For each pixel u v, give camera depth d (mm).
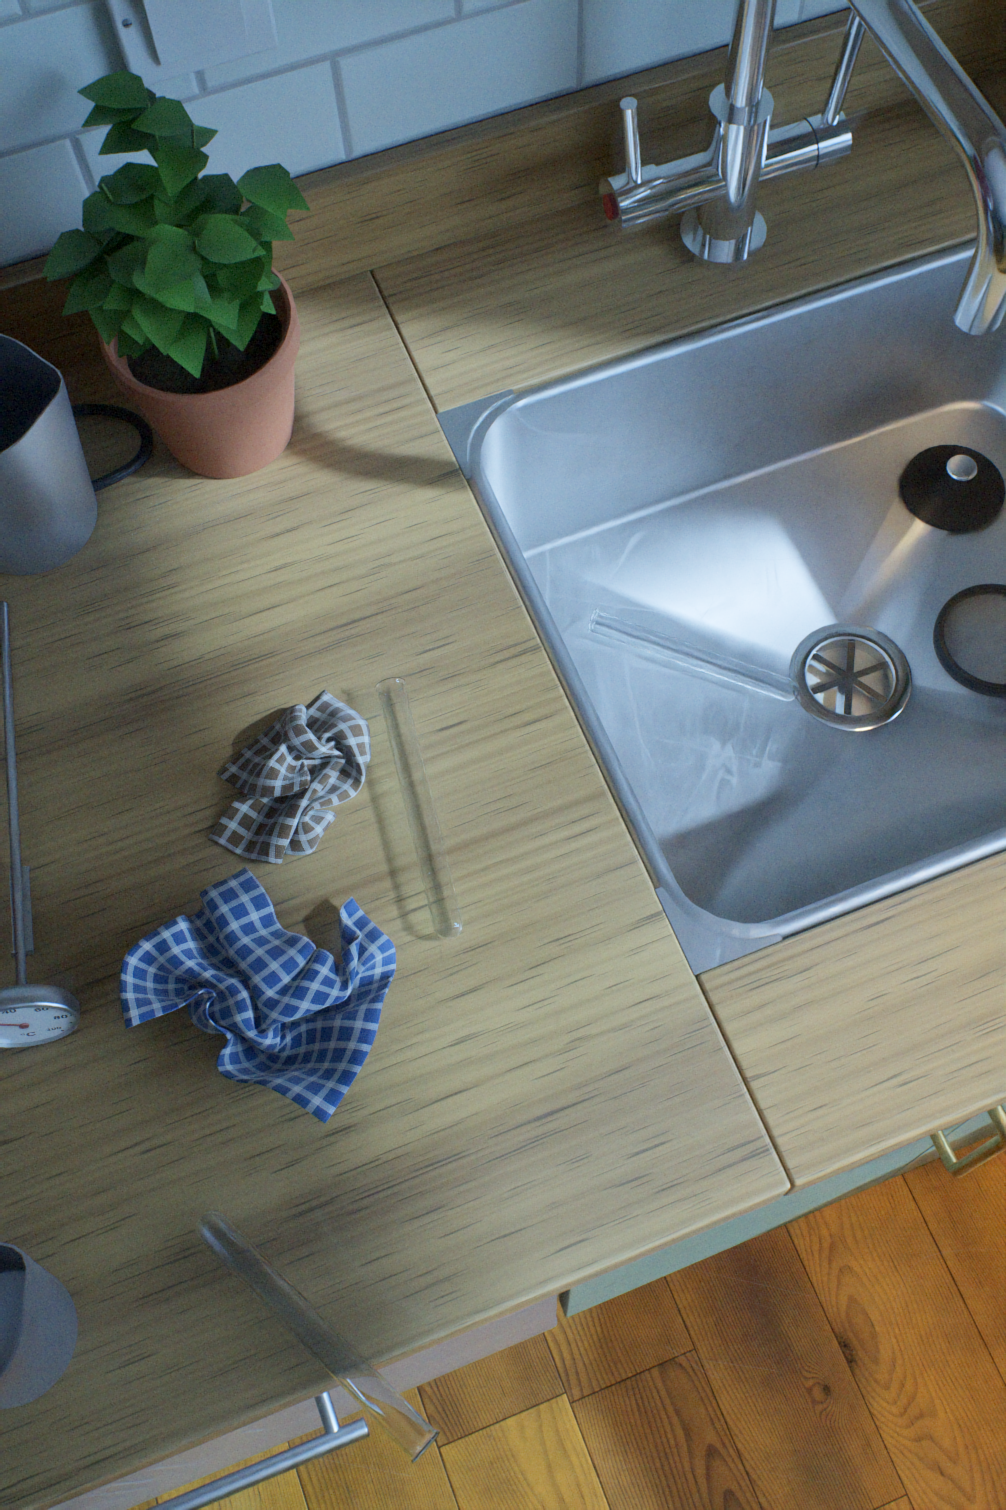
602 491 1046
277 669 848
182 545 883
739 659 1037
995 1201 1604
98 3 751
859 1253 1585
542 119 911
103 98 752
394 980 772
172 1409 690
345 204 909
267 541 883
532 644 851
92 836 808
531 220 982
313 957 758
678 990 767
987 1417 1517
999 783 995
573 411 949
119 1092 751
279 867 799
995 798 991
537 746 825
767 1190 725
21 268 870
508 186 948
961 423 1115
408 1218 723
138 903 792
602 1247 716
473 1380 1541
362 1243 719
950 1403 1523
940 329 1030
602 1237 718
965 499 1078
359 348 941
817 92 979
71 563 880
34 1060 758
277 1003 740
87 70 781
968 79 658
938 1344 1546
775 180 922
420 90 875
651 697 1027
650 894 789
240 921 765
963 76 658
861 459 1104
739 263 956
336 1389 1076
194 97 820
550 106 915
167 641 857
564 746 825
